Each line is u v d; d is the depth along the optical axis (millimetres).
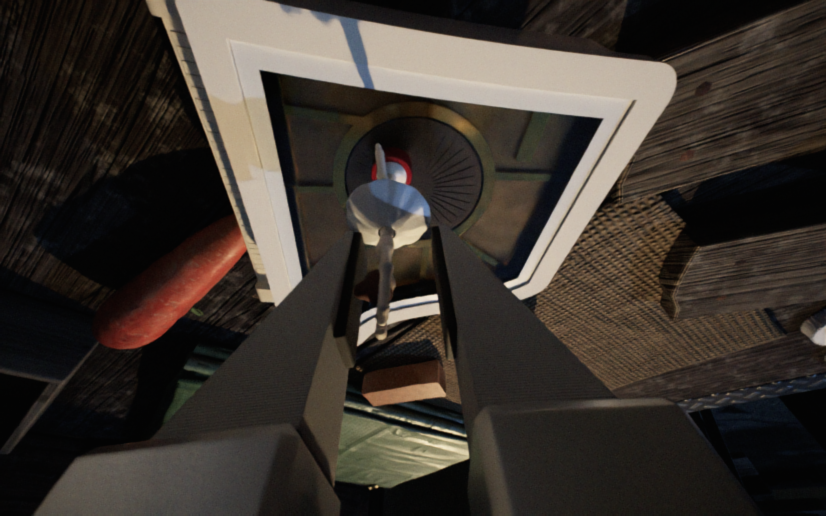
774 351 320
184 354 316
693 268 210
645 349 314
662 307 259
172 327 285
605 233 211
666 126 150
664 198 199
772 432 2766
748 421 2619
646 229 208
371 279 60
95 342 262
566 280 245
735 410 2480
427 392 319
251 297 259
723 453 1559
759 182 194
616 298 260
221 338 299
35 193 193
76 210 201
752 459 3264
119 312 210
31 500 404
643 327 289
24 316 245
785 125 152
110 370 333
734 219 204
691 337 299
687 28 138
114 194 193
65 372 244
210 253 187
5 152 176
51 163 180
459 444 418
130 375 341
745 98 143
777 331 290
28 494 404
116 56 146
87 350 257
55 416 402
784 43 130
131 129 167
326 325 52
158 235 214
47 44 144
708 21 136
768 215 199
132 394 371
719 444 1581
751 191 198
